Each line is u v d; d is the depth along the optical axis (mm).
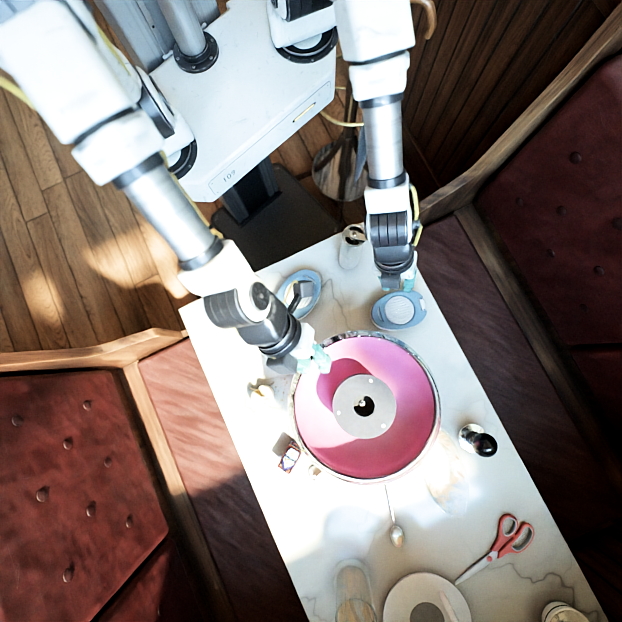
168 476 1117
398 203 459
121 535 796
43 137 1809
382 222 485
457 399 798
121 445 934
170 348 1138
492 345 1075
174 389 1118
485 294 1096
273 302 427
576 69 601
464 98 1082
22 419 689
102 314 1663
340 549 772
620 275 705
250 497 1060
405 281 650
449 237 1127
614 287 731
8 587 541
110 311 1663
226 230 1416
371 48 346
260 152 674
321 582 766
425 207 984
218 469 1077
